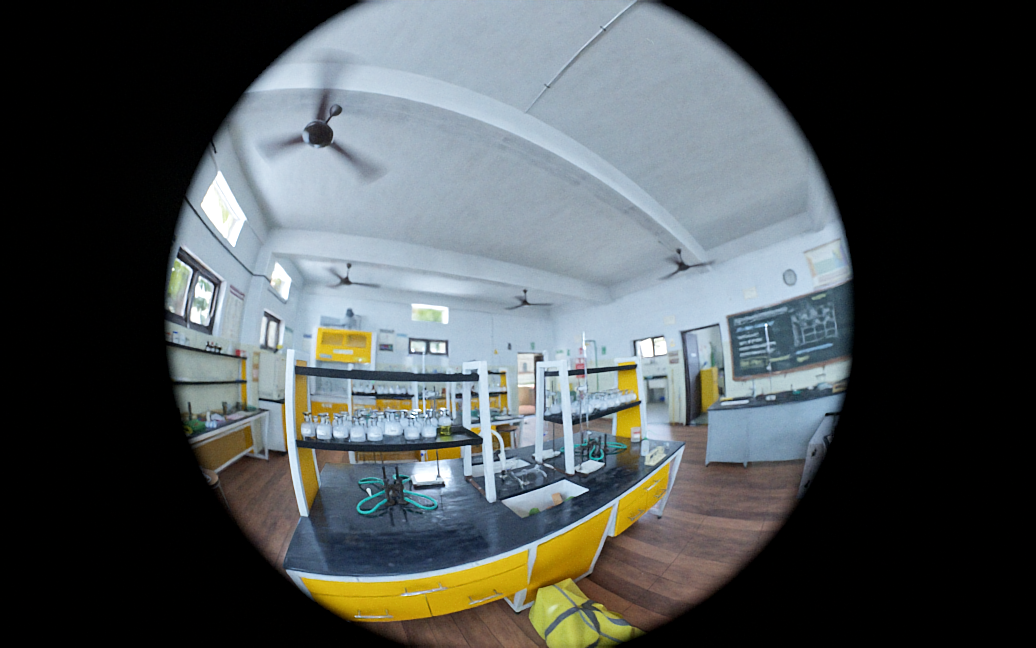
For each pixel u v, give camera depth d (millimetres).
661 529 1245
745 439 1696
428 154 2061
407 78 1118
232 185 1226
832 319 1467
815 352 1764
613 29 768
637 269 5084
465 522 827
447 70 1185
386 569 433
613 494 986
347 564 390
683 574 648
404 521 768
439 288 6065
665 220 2737
